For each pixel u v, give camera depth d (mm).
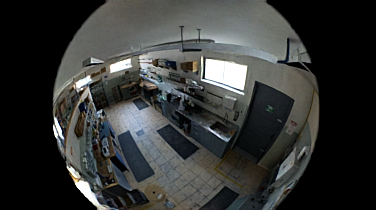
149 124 4070
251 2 63
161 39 1042
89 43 207
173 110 3766
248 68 1761
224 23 336
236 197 1549
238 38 690
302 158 408
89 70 2911
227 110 2606
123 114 4679
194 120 2867
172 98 4000
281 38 184
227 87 2416
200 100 2982
